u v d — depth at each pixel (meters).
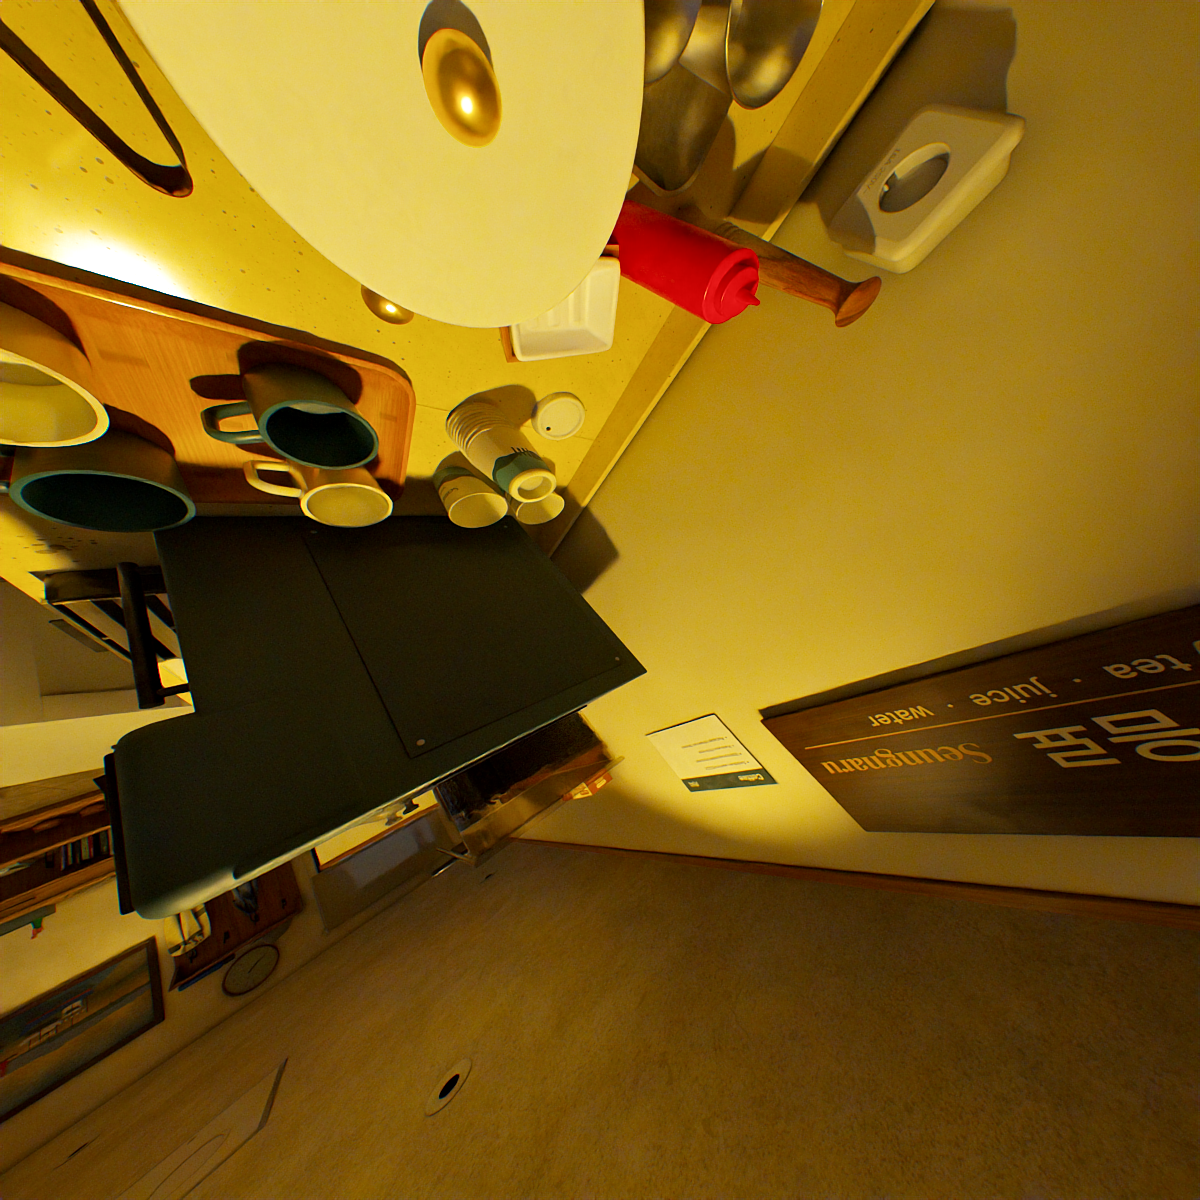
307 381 0.276
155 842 0.204
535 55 0.125
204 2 0.094
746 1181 0.498
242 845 0.216
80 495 0.275
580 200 0.166
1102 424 0.244
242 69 0.104
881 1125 0.485
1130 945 0.531
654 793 0.730
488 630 0.413
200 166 0.197
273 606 0.328
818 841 0.492
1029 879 0.342
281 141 0.117
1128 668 0.258
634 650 0.650
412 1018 1.262
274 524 0.393
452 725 0.319
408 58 0.114
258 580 0.340
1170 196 0.208
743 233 0.300
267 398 0.256
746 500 0.430
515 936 1.448
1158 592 0.248
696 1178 0.525
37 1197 1.367
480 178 0.145
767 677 0.477
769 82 0.234
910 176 0.255
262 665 0.291
